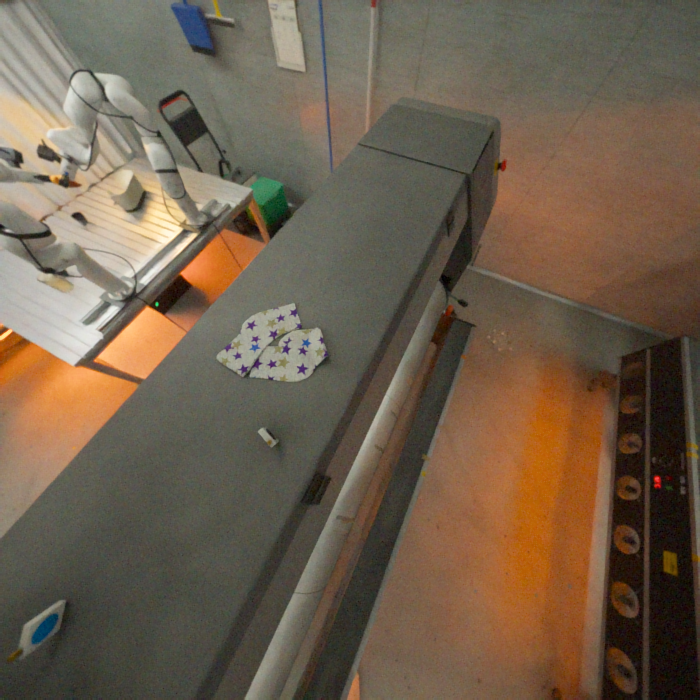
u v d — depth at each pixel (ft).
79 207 5.282
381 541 2.833
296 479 1.213
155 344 5.756
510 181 5.346
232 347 1.495
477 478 5.199
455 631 4.219
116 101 3.123
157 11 5.811
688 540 2.885
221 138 8.032
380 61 4.727
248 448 1.275
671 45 3.272
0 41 3.969
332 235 1.931
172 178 3.871
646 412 3.947
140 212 5.198
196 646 0.969
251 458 1.255
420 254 1.838
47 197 5.115
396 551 2.793
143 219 5.124
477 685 3.953
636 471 3.717
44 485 5.209
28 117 4.512
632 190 4.581
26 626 0.899
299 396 1.389
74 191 5.408
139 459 1.257
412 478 3.103
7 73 4.146
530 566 4.578
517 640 4.166
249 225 8.547
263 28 5.144
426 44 4.274
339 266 1.795
